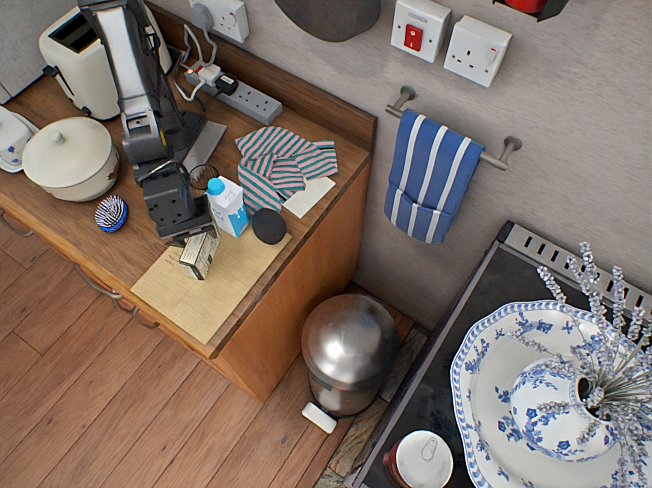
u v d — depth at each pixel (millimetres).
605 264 1017
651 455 758
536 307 863
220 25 1103
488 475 744
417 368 1006
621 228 914
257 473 1672
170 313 983
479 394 845
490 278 998
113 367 1840
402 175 1054
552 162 889
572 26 679
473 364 827
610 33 656
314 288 1410
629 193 841
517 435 841
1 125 1122
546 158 890
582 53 700
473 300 977
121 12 750
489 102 867
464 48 769
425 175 1014
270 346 1321
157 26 1190
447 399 889
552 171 905
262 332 1182
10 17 1134
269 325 1204
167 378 1820
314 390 1607
